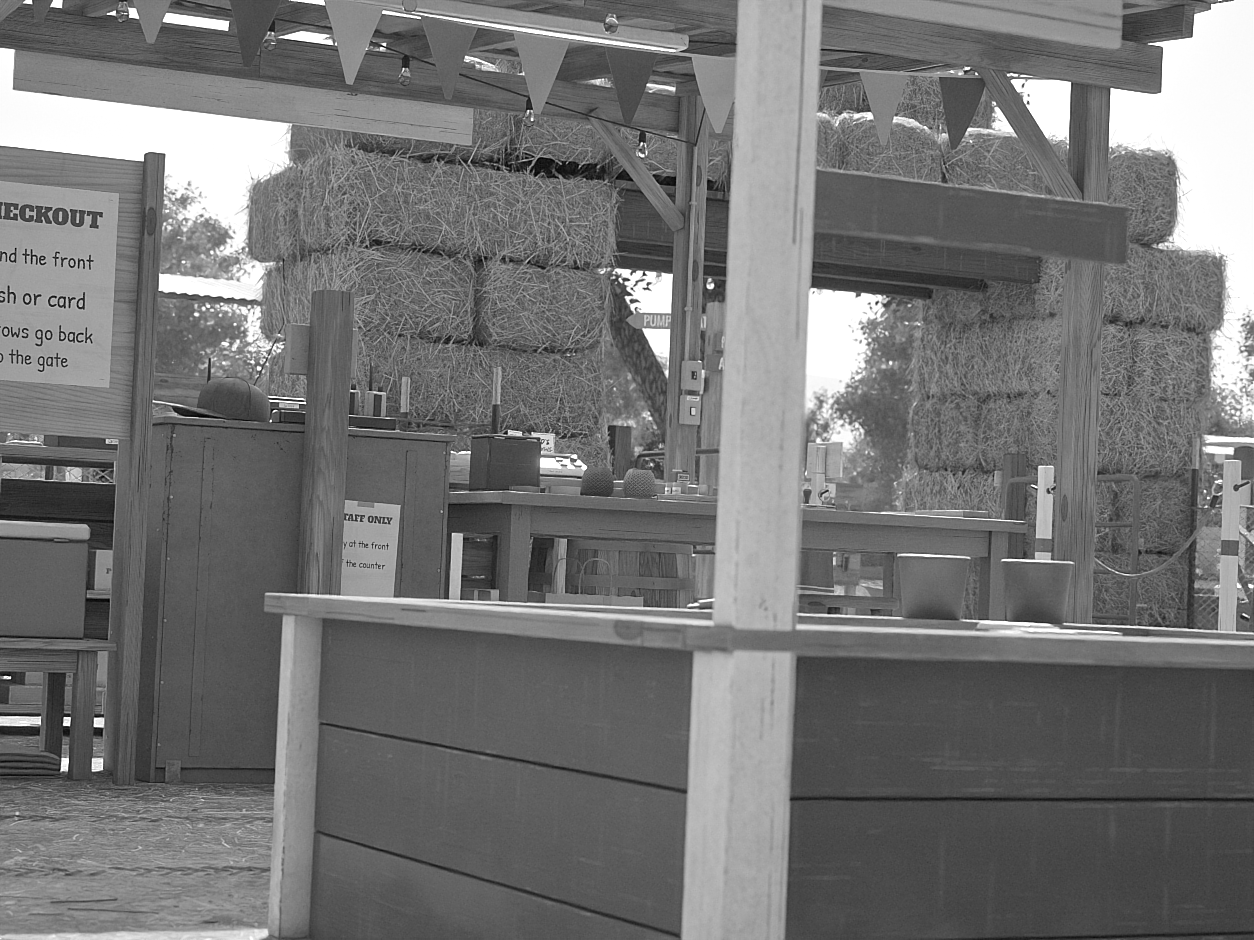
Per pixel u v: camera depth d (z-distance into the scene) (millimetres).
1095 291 8039
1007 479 14142
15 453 8560
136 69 9433
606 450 13015
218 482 7108
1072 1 3243
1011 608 4819
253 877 5000
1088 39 3253
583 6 7244
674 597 9664
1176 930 3351
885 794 3163
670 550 9661
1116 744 3315
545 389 12828
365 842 4011
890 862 3164
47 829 5715
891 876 3165
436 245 12643
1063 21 3236
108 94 9386
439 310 12613
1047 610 4792
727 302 3015
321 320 7093
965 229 3167
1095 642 3180
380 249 12504
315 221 12636
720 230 13347
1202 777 3374
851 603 7969
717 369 17786
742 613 2966
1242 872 3400
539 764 3526
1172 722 3354
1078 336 8011
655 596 9605
